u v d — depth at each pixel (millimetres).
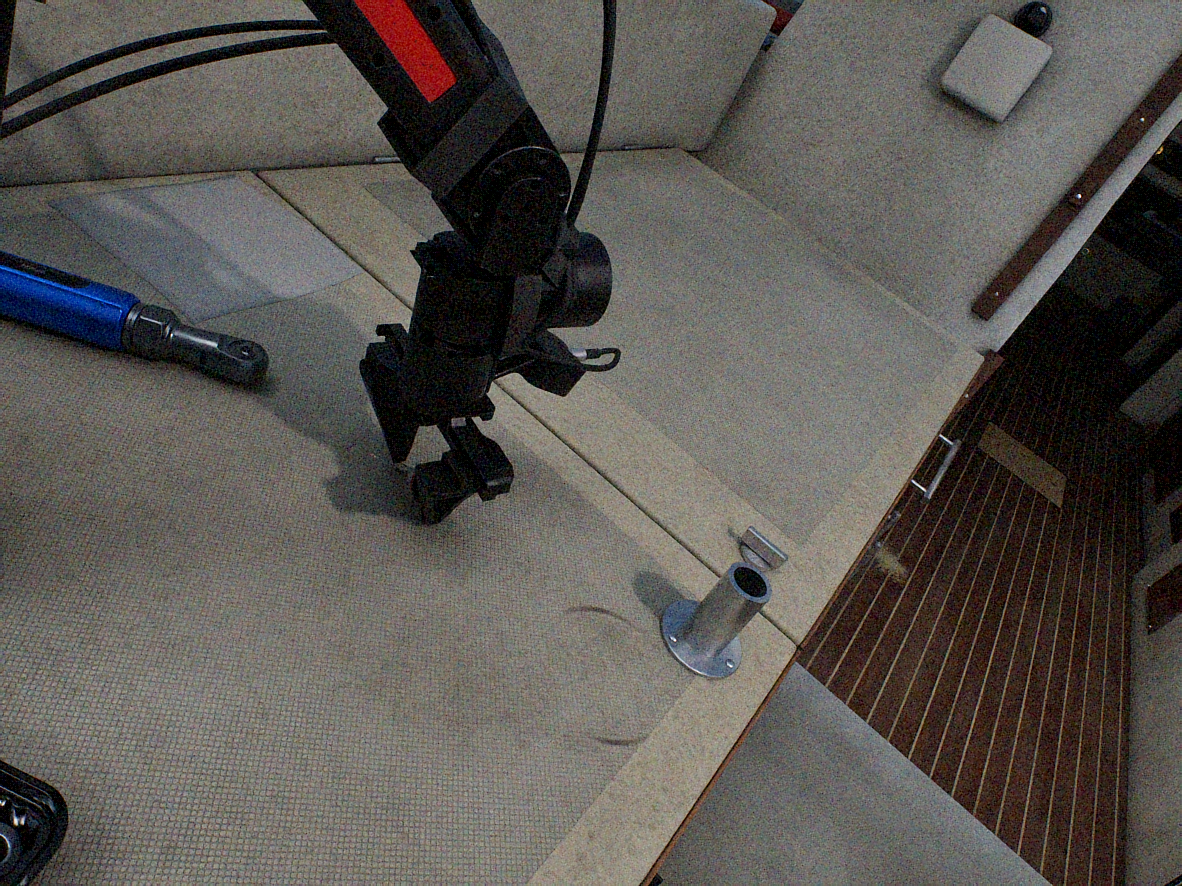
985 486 3011
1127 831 1871
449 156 353
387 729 428
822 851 1486
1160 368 4415
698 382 870
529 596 541
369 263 776
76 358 531
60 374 515
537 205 387
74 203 655
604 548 608
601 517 634
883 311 1331
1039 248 1421
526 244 403
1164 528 3176
